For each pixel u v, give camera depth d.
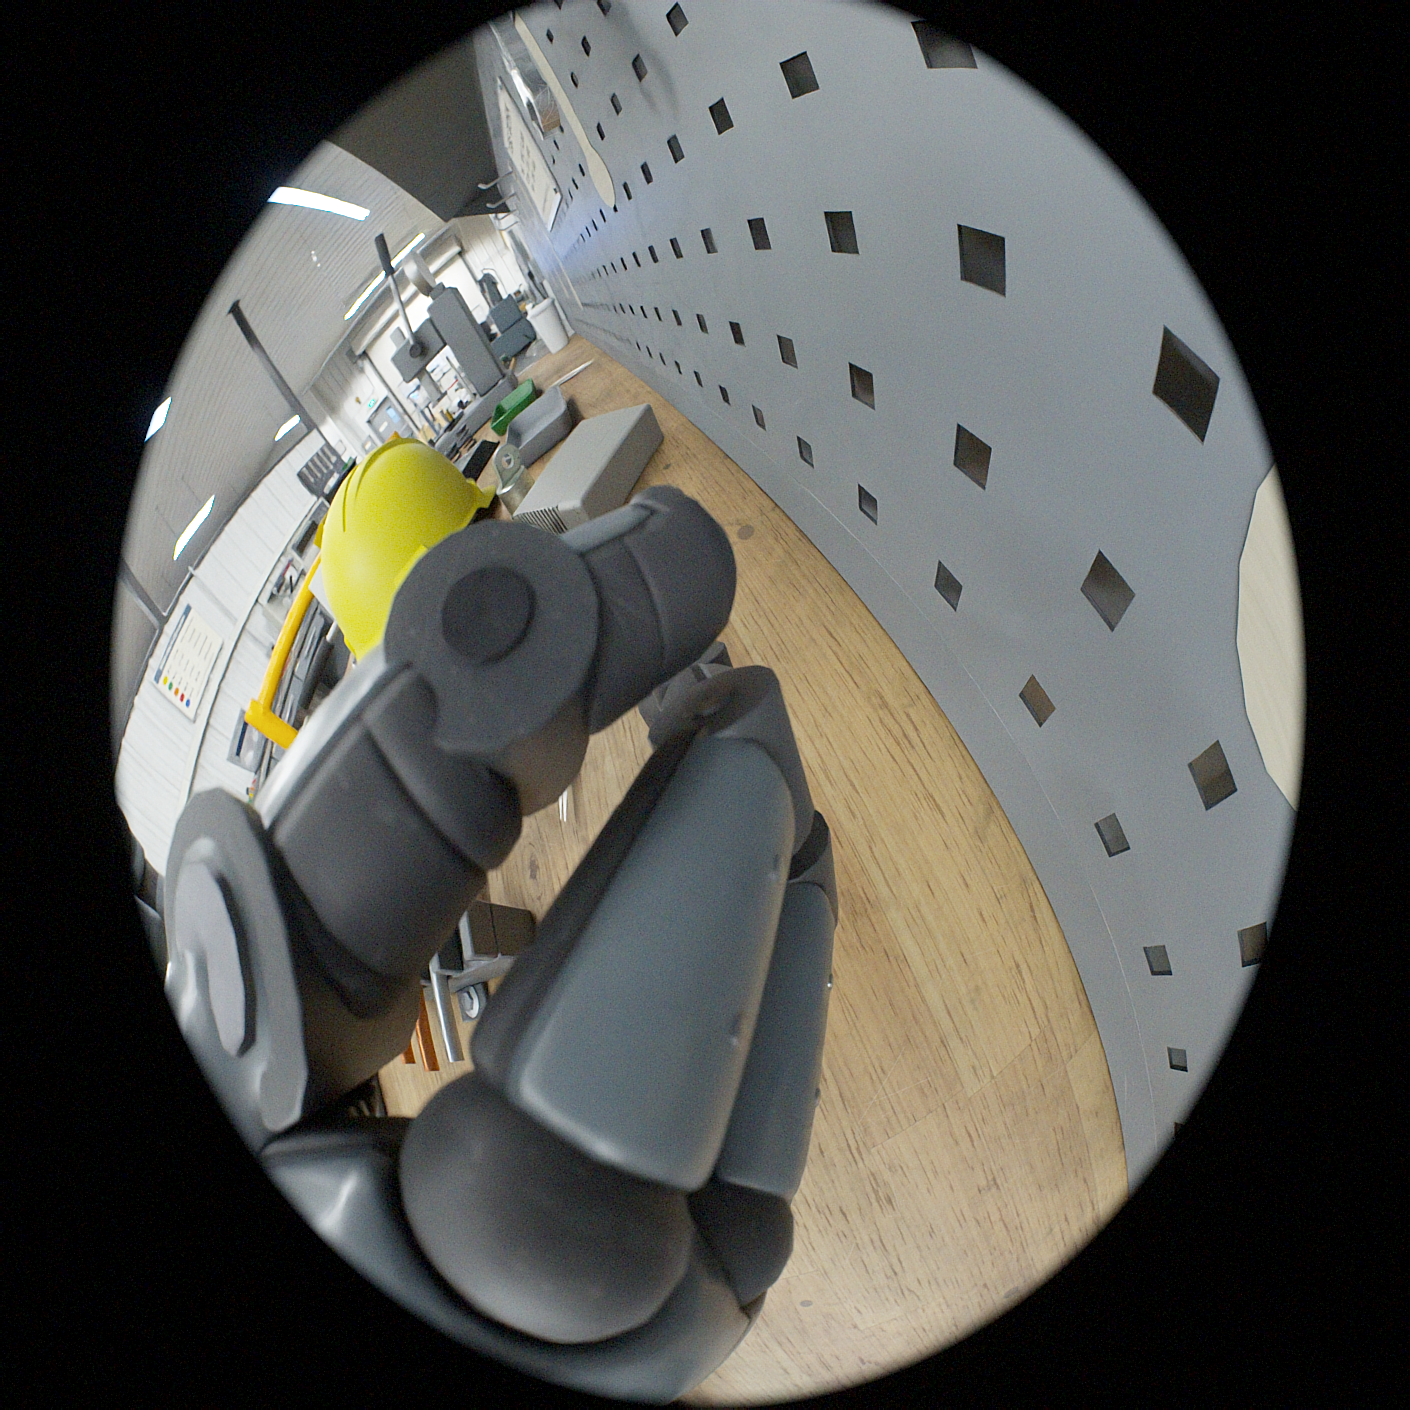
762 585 0.203
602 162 0.093
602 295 0.282
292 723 1.176
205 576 0.744
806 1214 0.071
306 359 3.097
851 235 0.092
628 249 0.154
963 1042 0.087
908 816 0.132
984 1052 0.081
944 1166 0.063
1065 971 0.079
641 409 0.281
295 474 1.833
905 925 0.116
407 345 0.496
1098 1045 0.053
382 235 0.256
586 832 0.177
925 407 0.065
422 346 0.511
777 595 0.197
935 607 0.102
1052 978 0.080
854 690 0.162
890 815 0.135
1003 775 0.096
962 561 0.080
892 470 0.090
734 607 0.203
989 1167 0.053
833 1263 0.052
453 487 0.317
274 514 1.549
